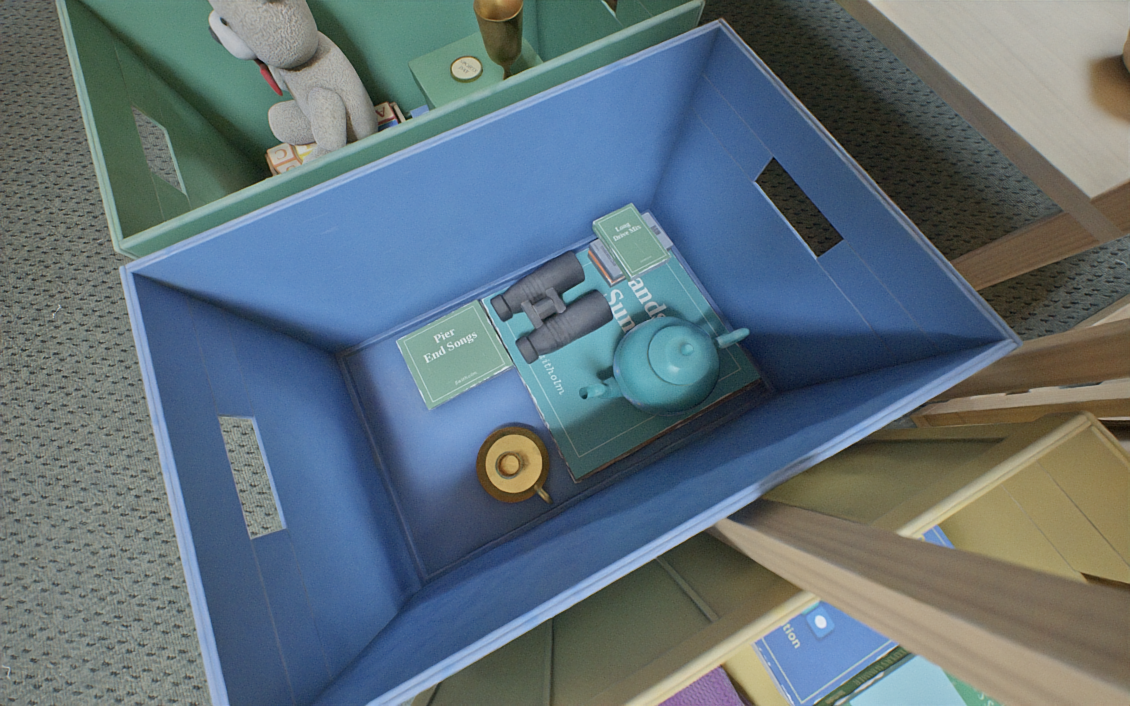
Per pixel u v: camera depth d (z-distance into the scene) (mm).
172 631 456
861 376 351
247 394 327
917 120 636
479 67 504
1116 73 354
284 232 307
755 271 429
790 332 423
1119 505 233
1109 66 357
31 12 766
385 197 323
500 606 242
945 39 371
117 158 319
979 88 353
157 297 286
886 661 359
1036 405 369
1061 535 271
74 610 465
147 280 285
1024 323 535
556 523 409
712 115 380
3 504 502
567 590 212
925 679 349
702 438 459
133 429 525
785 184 608
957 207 589
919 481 258
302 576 288
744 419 440
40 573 477
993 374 284
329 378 479
